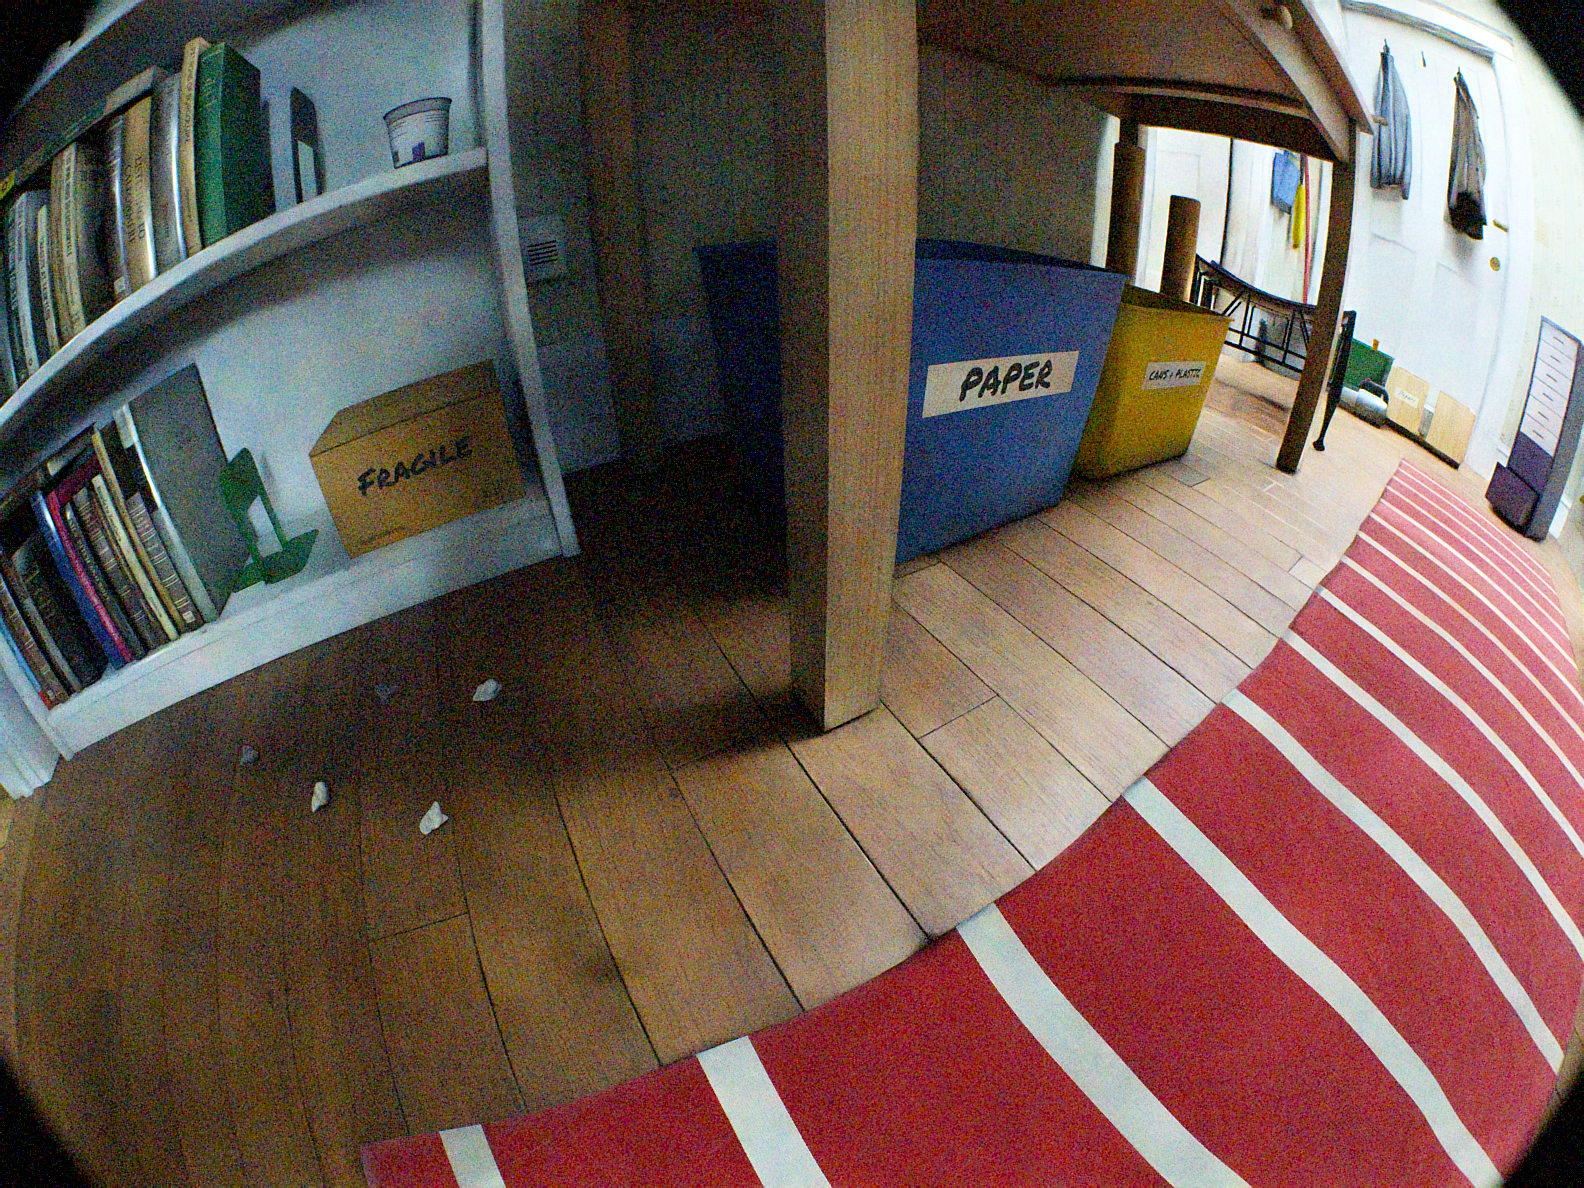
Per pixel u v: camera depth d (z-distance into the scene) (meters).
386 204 0.376
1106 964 0.256
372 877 0.300
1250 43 0.257
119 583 0.313
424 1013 0.233
